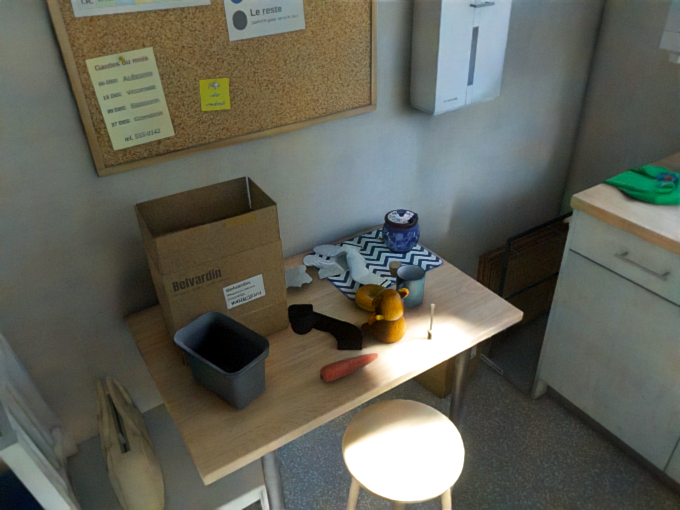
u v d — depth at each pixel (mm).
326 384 1297
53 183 1282
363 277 1642
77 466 1468
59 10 1122
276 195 1637
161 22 1242
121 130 1297
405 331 1446
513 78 1964
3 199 1239
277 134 1546
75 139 1265
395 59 1649
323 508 1836
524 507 1818
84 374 1556
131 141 1320
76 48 1174
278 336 1445
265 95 1460
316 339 1430
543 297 2507
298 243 1767
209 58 1337
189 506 1361
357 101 1630
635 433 1820
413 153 1864
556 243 2354
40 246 1330
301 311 1513
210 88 1370
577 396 1990
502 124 2043
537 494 1856
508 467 1946
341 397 1262
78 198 1328
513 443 2030
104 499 1384
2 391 1145
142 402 1713
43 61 1161
